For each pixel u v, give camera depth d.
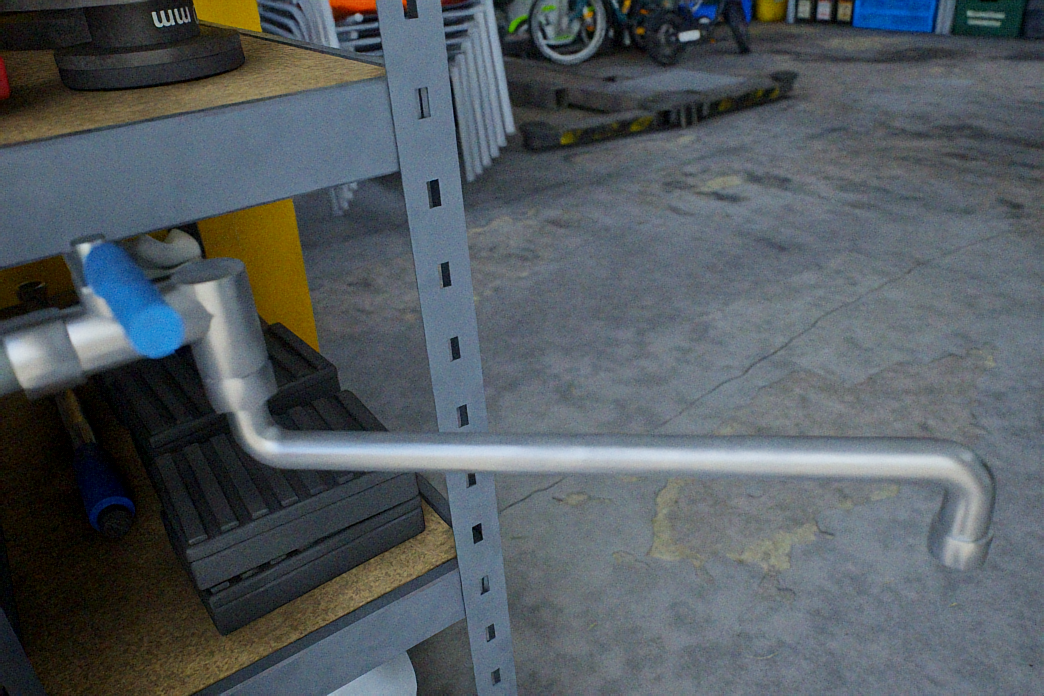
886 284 2.127
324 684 0.544
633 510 1.409
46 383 0.297
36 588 0.594
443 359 0.501
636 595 1.237
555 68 4.595
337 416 0.623
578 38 5.621
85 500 0.641
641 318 2.051
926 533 1.311
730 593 1.227
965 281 2.110
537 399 1.748
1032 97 3.761
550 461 0.331
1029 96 3.782
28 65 0.571
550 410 1.706
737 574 1.260
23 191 0.342
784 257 2.327
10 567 0.616
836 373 1.759
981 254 2.252
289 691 0.528
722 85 4.446
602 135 3.555
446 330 0.495
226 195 0.391
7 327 0.293
